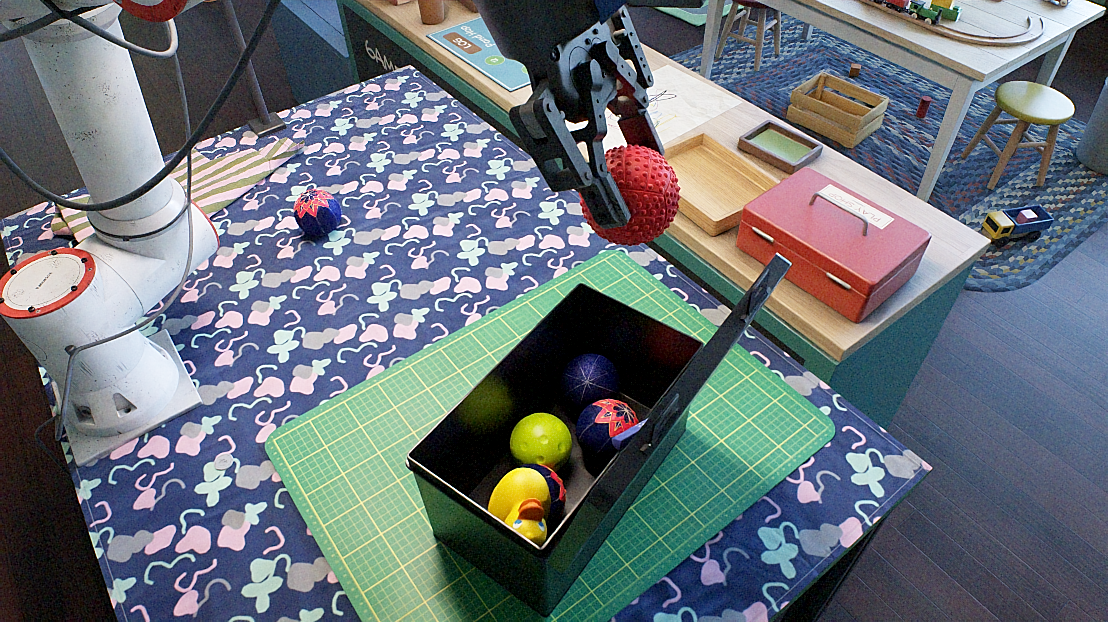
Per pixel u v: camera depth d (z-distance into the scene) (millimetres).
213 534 833
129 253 873
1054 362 2001
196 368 1009
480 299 1090
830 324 1075
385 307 1083
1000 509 1696
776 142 1396
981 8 2350
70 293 802
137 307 886
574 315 891
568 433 850
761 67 3179
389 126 1429
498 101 1570
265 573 799
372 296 1100
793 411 933
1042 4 2374
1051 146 2442
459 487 829
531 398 889
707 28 2923
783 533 820
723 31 3150
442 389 971
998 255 2309
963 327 2101
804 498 850
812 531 820
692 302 1076
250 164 1307
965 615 1526
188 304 1097
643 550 807
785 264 651
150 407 930
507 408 846
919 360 1380
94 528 839
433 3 1762
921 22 2251
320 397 969
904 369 1345
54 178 2740
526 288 1104
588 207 458
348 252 1171
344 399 963
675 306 1067
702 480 867
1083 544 1625
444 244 1179
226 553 816
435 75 1764
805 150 1375
